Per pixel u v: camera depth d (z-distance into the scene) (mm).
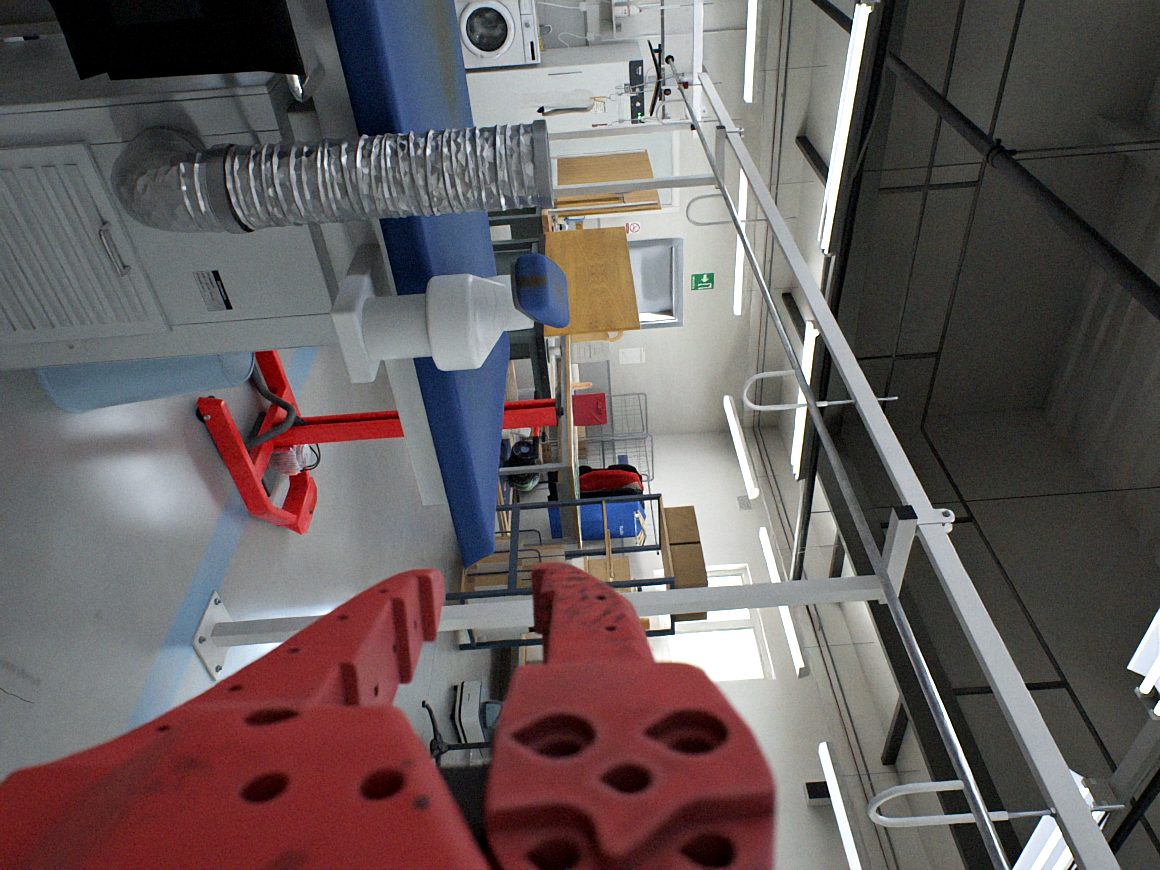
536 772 57
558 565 133
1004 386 10020
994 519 8812
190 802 55
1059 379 9685
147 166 993
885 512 9000
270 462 2635
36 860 59
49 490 1677
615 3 7219
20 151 1107
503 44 6749
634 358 9559
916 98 7828
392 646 119
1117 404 8709
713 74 7622
